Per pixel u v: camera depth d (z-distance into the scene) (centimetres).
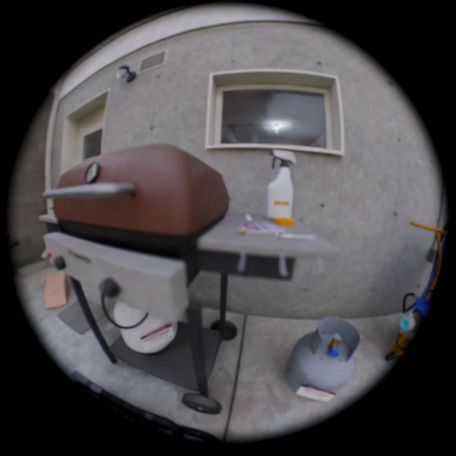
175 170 26.8
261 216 59.1
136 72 88.7
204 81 82.4
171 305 24.1
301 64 67.1
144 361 55.1
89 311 49.5
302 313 101.2
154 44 80.0
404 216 71.4
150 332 52.4
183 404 44.2
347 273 88.5
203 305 117.3
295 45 63.5
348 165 76.1
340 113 70.1
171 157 27.0
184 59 80.3
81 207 31.7
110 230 31.9
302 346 52.6
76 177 32.9
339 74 62.8
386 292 83.3
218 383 57.3
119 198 28.1
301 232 35.8
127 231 30.5
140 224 28.0
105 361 56.2
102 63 89.7
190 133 92.0
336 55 58.7
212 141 99.0
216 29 69.6
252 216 58.2
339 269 89.3
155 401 42.9
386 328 73.1
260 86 86.2
